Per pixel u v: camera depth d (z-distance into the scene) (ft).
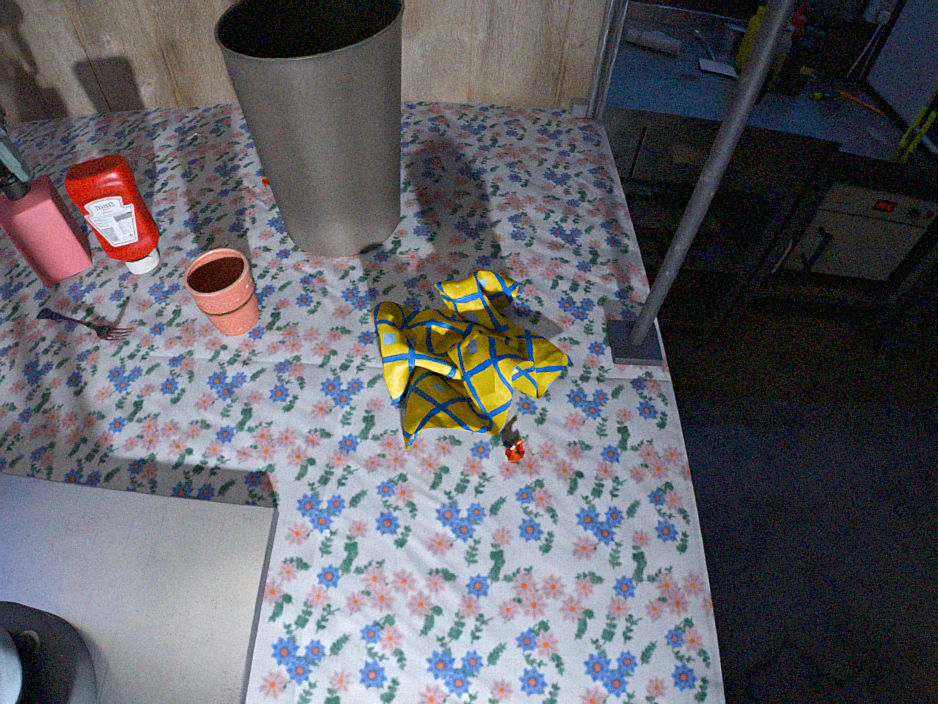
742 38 3.952
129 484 1.625
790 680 3.656
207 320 2.043
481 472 1.702
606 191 2.594
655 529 1.594
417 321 1.990
